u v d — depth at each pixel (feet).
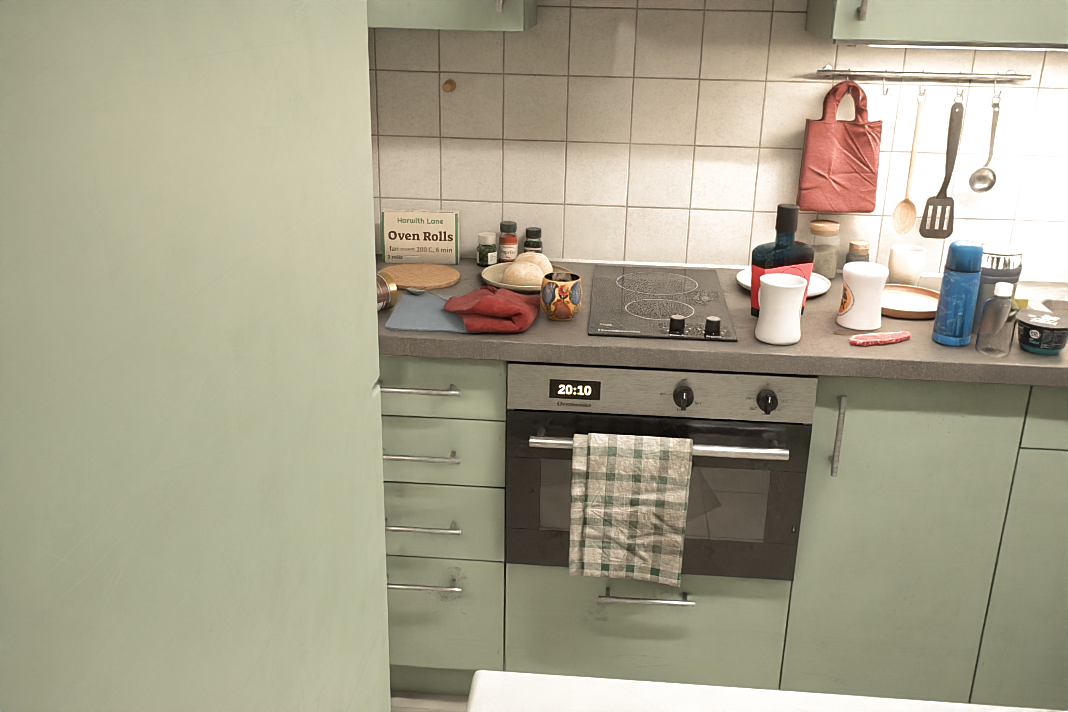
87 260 0.586
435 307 7.157
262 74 0.857
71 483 0.580
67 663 0.585
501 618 7.446
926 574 7.058
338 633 1.200
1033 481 6.765
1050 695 7.307
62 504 0.571
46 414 0.550
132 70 0.629
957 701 7.384
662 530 6.713
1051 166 7.888
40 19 0.528
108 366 0.616
